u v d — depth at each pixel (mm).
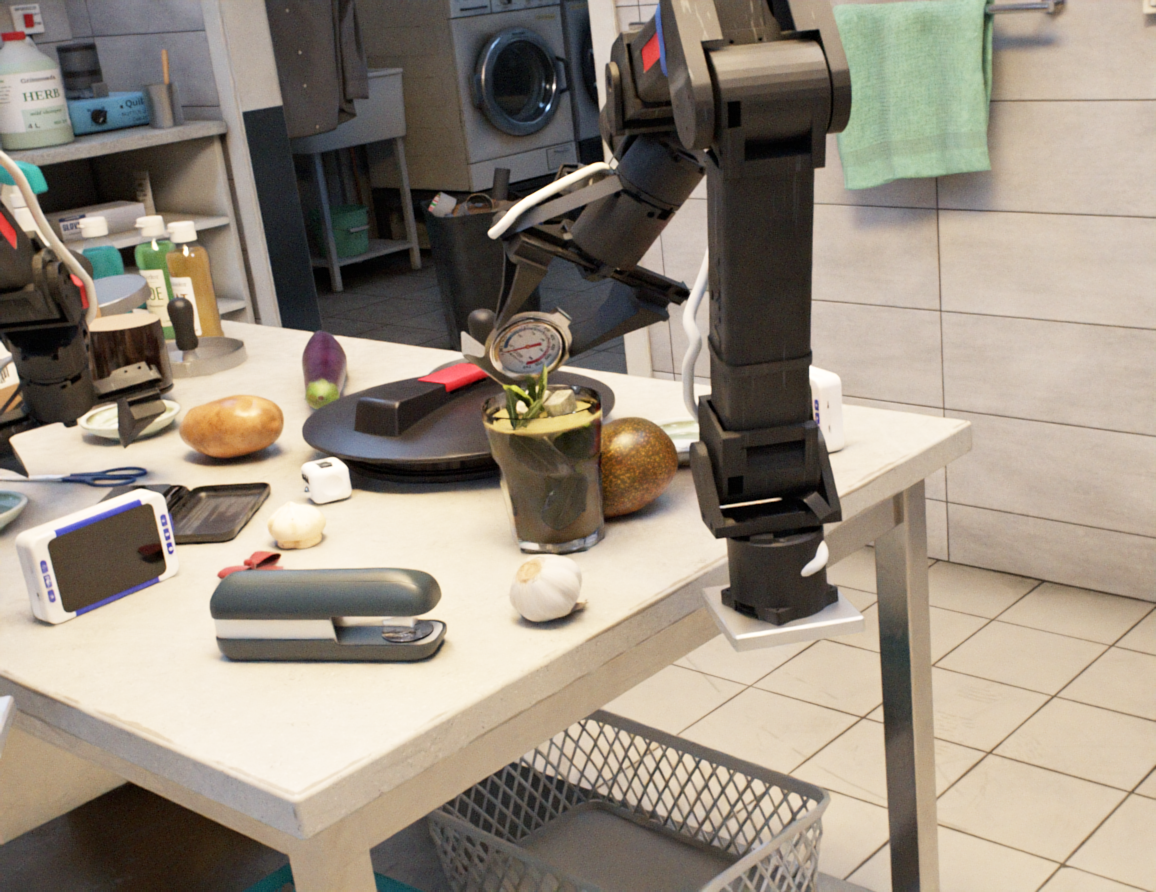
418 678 979
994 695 2409
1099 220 2499
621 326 1194
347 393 1643
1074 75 2444
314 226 5905
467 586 1114
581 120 6379
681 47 834
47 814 1254
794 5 845
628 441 1191
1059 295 2587
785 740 2334
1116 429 2603
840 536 1308
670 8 844
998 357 2699
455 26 5789
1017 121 2531
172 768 931
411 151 6139
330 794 869
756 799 1602
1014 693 2410
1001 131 2554
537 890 1497
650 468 1191
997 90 2535
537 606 1025
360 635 1018
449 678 975
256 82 3818
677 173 1114
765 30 868
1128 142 2426
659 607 1071
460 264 4472
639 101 1055
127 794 1910
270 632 1014
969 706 2383
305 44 4227
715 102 839
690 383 981
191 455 1480
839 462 1297
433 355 1767
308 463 1316
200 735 932
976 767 2213
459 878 1600
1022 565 2812
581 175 1141
